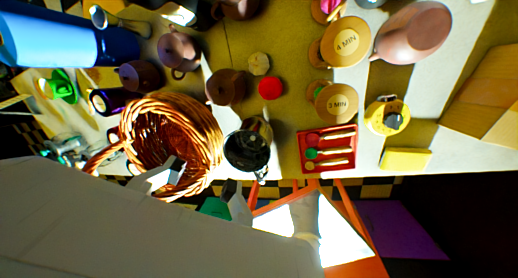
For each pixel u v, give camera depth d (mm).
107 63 333
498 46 218
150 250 59
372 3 225
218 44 340
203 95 402
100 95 349
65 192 59
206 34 336
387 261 895
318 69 316
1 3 174
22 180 54
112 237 56
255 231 92
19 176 54
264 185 1681
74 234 51
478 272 703
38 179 57
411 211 1161
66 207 56
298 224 523
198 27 298
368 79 300
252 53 333
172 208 79
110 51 319
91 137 608
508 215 588
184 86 404
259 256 80
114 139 404
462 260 785
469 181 747
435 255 856
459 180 800
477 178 707
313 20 281
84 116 562
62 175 63
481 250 691
